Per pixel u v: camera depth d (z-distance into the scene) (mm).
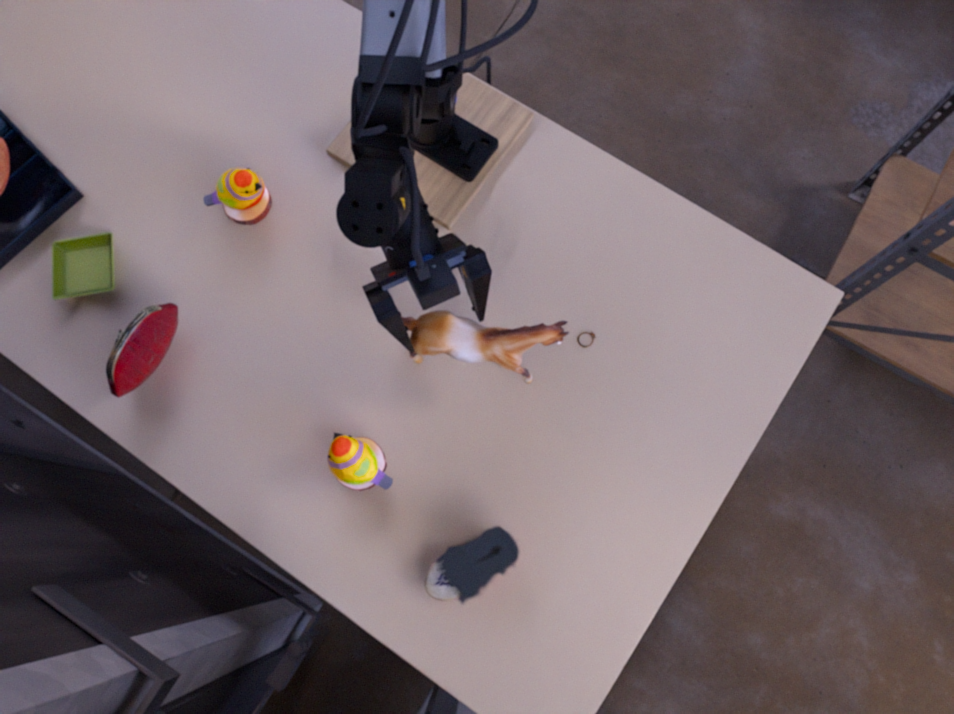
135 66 1073
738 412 921
